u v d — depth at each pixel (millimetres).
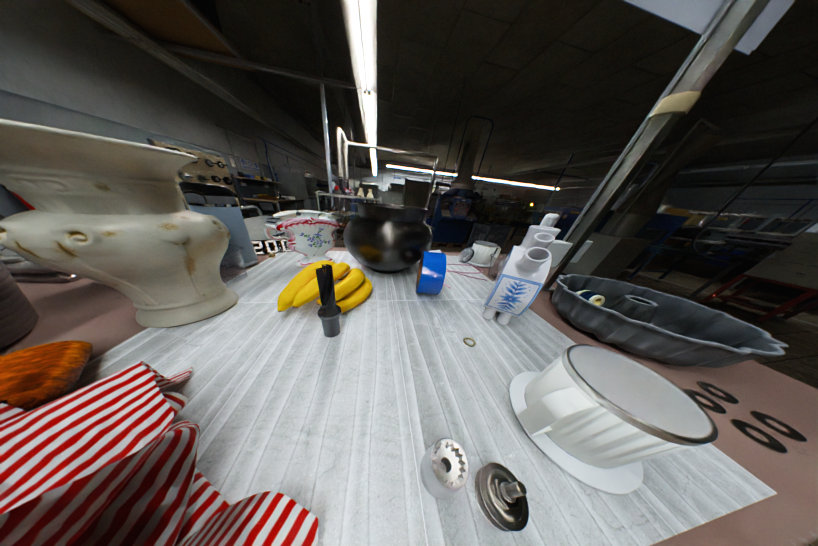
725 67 2216
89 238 167
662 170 2012
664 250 2602
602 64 2354
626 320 267
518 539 121
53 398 161
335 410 182
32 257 166
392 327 306
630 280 3031
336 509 125
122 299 309
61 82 1409
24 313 223
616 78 2561
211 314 284
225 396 184
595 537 125
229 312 302
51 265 174
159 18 1435
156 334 247
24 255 165
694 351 246
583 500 140
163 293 240
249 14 2154
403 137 5933
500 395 213
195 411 170
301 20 2160
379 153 8542
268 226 411
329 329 260
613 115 3474
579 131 4270
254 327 276
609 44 2066
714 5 260
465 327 325
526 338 313
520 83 2861
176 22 1456
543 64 2447
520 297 281
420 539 117
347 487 135
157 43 1649
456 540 118
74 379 168
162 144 2004
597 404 135
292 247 458
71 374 169
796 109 2811
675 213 4404
